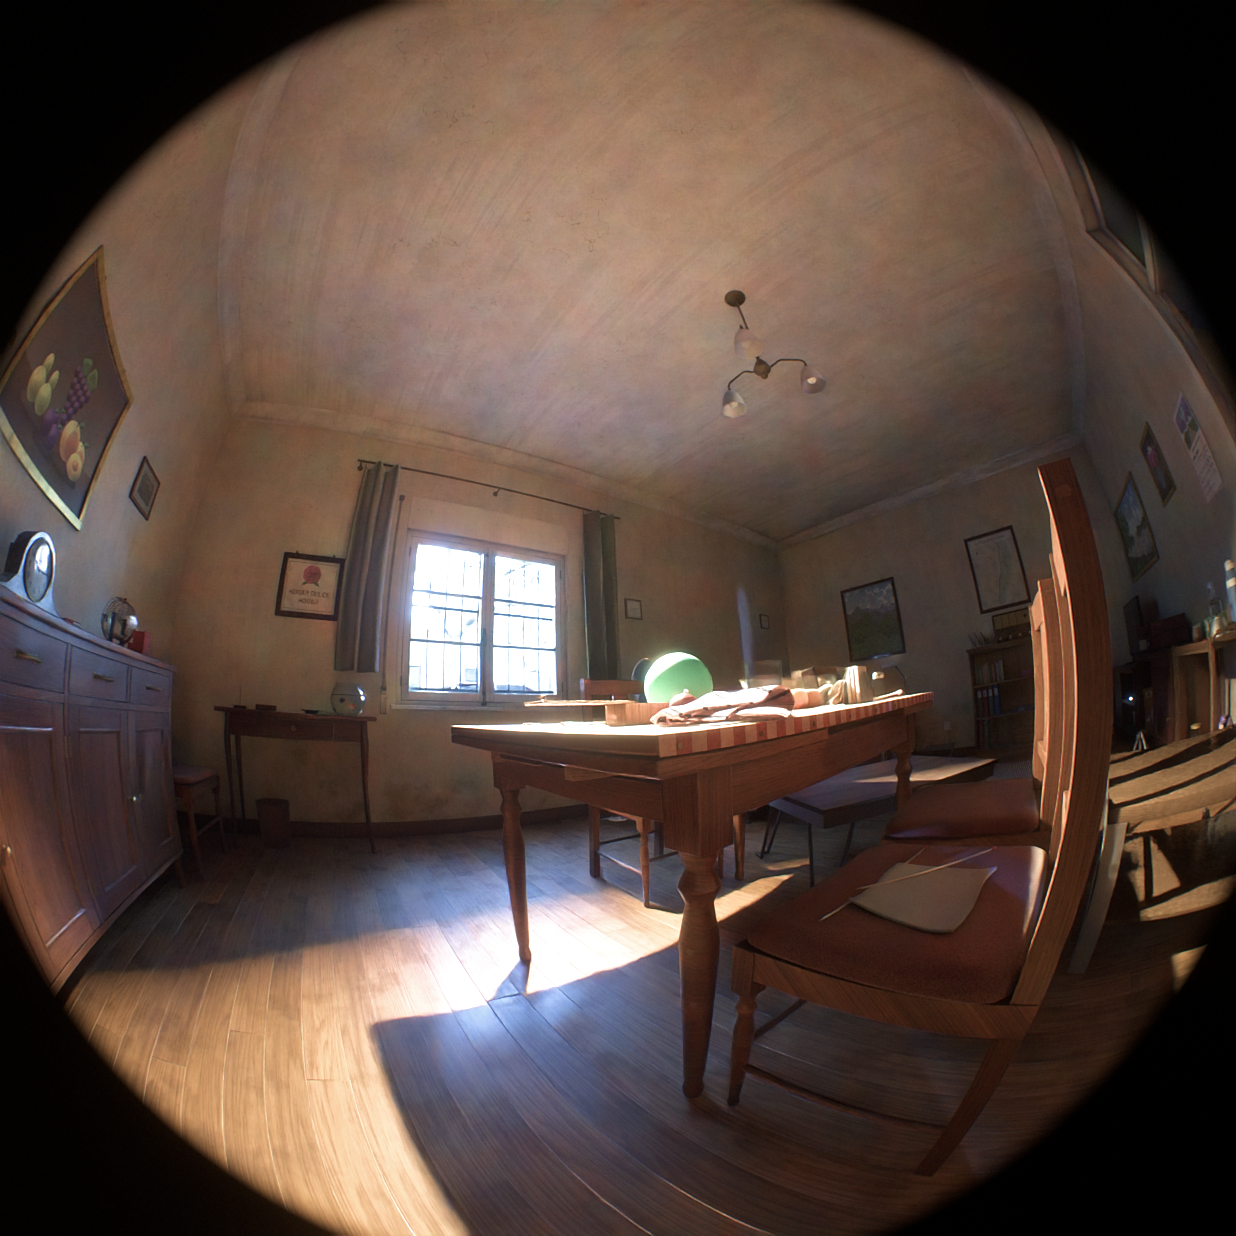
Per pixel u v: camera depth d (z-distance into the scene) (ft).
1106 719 0.553
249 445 6.557
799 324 6.232
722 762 1.598
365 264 4.227
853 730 2.768
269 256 3.176
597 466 11.552
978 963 0.709
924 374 6.806
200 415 4.580
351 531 7.681
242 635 6.207
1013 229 2.133
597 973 3.070
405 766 7.798
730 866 5.771
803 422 9.361
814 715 2.076
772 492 13.110
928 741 11.399
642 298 5.926
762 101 1.834
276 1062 0.932
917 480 11.509
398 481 8.446
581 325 6.533
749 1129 0.981
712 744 1.576
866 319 5.729
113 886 1.073
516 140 2.658
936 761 5.429
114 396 1.735
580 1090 1.488
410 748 7.948
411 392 7.705
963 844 2.038
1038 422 6.929
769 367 5.291
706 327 6.586
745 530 16.028
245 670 6.144
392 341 6.144
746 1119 1.078
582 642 10.979
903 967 0.908
